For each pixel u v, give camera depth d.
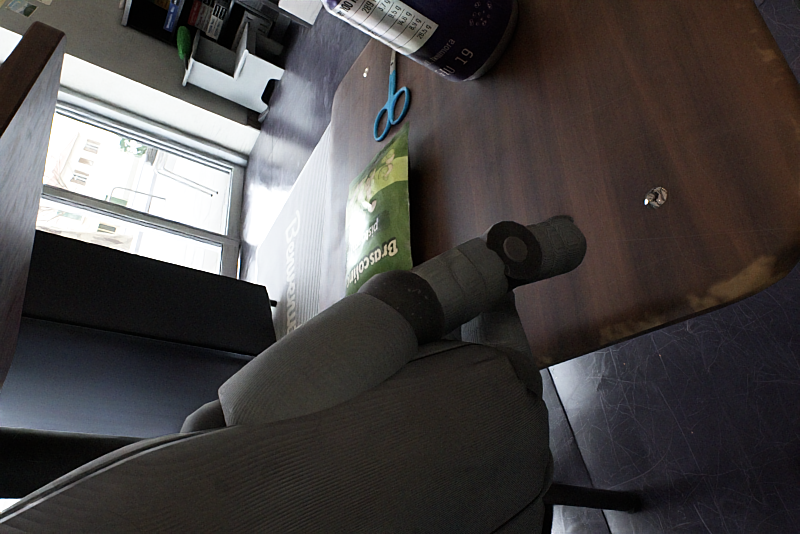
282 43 3.336
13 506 0.072
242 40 3.128
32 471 0.549
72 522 0.067
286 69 3.022
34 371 1.356
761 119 0.168
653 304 0.184
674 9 0.208
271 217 2.448
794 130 0.159
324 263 0.469
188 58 3.012
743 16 0.183
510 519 0.100
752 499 0.527
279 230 2.277
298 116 2.502
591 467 0.690
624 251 0.199
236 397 0.088
